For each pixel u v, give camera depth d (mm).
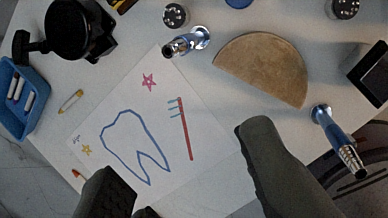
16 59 341
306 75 289
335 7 247
